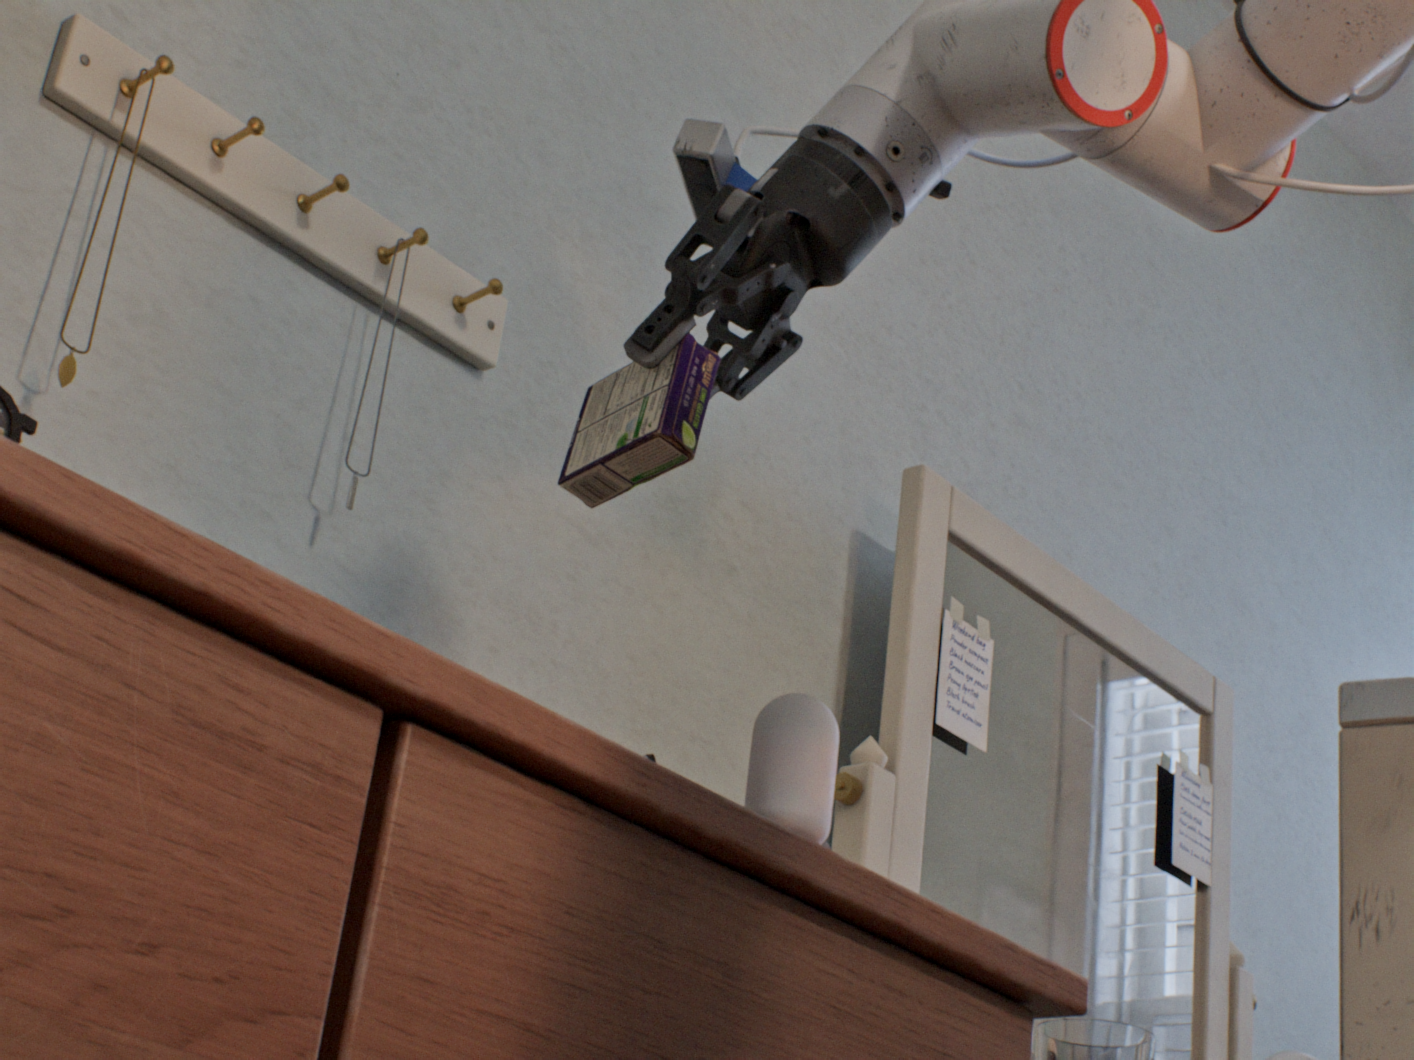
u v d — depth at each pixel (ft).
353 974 2.759
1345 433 9.553
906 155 4.110
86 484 2.520
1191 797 7.192
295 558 4.874
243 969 2.619
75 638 2.528
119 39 4.774
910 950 3.688
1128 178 4.101
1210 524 8.379
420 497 5.205
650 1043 3.134
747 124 6.532
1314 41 3.851
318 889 2.729
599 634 5.597
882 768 5.875
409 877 2.847
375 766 2.897
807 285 4.218
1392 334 10.202
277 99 5.097
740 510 6.146
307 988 2.686
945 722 6.167
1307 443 9.221
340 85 5.263
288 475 4.905
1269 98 3.937
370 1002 2.758
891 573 6.661
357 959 2.767
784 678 6.154
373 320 5.198
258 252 4.963
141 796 2.555
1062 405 7.673
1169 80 3.970
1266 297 9.186
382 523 5.095
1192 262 8.701
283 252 5.021
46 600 2.508
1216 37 3.994
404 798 2.866
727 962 3.297
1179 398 8.382
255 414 4.865
